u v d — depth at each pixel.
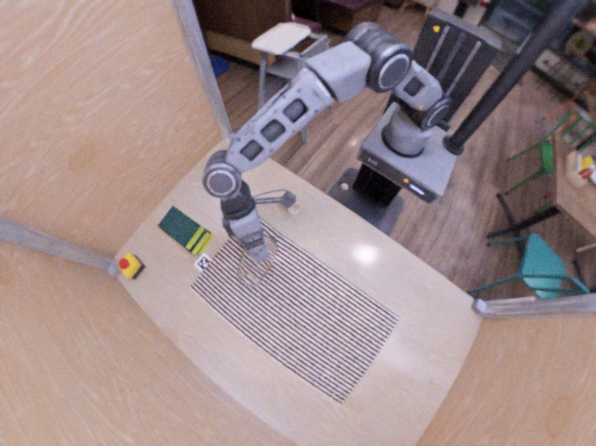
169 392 0.438
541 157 1.391
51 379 0.232
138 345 0.511
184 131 0.750
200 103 0.729
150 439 0.282
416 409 0.597
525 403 0.351
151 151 0.677
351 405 0.611
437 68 0.571
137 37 0.411
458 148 0.673
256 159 0.364
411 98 0.423
